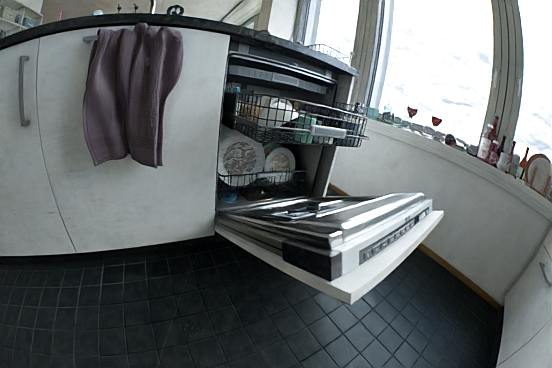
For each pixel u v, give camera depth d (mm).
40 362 165
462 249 763
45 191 389
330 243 285
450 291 676
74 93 347
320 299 685
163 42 374
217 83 549
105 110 375
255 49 620
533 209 364
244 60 648
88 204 492
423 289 716
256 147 982
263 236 429
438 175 913
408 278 792
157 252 774
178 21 394
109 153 439
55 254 510
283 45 567
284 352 478
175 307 563
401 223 374
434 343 437
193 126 576
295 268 326
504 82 529
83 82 349
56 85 304
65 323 338
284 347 494
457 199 808
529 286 255
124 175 527
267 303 649
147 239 660
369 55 1468
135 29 335
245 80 867
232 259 830
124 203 561
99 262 625
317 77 788
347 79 811
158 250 772
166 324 495
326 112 880
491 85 628
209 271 746
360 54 1549
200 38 458
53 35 228
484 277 601
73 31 261
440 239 903
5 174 273
